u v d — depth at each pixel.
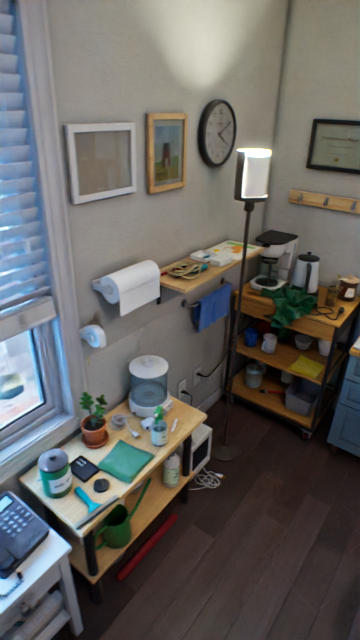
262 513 1.983
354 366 1.996
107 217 1.435
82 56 1.156
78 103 1.195
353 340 2.427
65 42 1.100
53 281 1.326
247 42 1.782
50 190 1.199
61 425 1.562
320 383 2.179
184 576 1.704
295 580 1.697
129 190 1.450
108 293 1.437
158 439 1.568
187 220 1.836
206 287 2.167
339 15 1.855
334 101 2.009
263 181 1.586
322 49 1.952
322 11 1.890
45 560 1.211
